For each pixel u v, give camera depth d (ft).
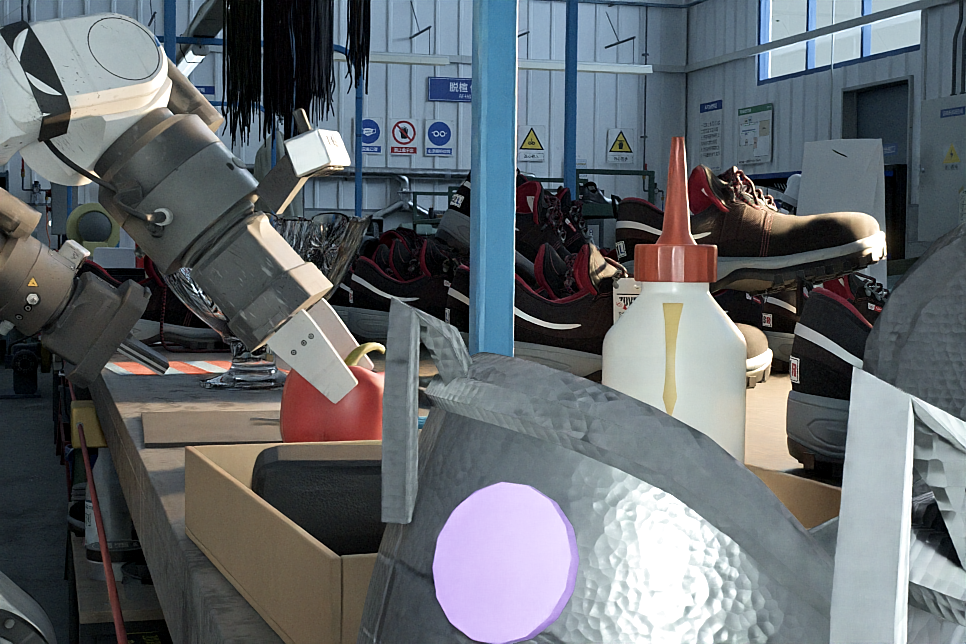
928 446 0.277
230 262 3.290
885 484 0.269
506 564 0.592
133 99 3.266
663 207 44.060
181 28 40.154
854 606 0.272
